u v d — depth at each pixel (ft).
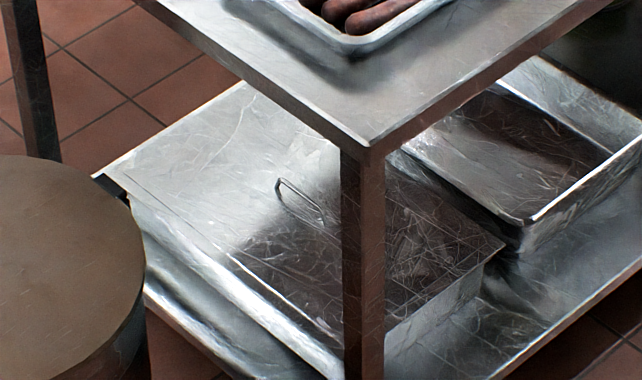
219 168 9.546
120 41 11.781
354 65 7.254
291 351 9.151
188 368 9.931
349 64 7.258
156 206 9.378
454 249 9.128
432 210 9.314
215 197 9.403
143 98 11.408
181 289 9.445
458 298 9.219
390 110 7.073
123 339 7.775
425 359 9.101
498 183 9.920
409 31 7.388
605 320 10.110
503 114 10.289
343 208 7.455
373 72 7.224
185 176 9.511
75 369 7.509
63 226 7.966
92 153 11.082
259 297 8.967
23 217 8.003
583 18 7.589
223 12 7.489
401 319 8.833
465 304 9.329
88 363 7.547
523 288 9.408
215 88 11.459
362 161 7.028
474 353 9.121
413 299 8.919
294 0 7.525
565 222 9.625
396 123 7.025
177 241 9.451
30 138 9.452
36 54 9.063
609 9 10.902
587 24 10.812
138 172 9.537
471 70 7.222
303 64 7.263
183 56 11.670
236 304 9.335
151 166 9.565
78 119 11.289
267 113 9.825
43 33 11.849
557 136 10.161
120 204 8.106
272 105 9.867
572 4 7.490
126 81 11.518
